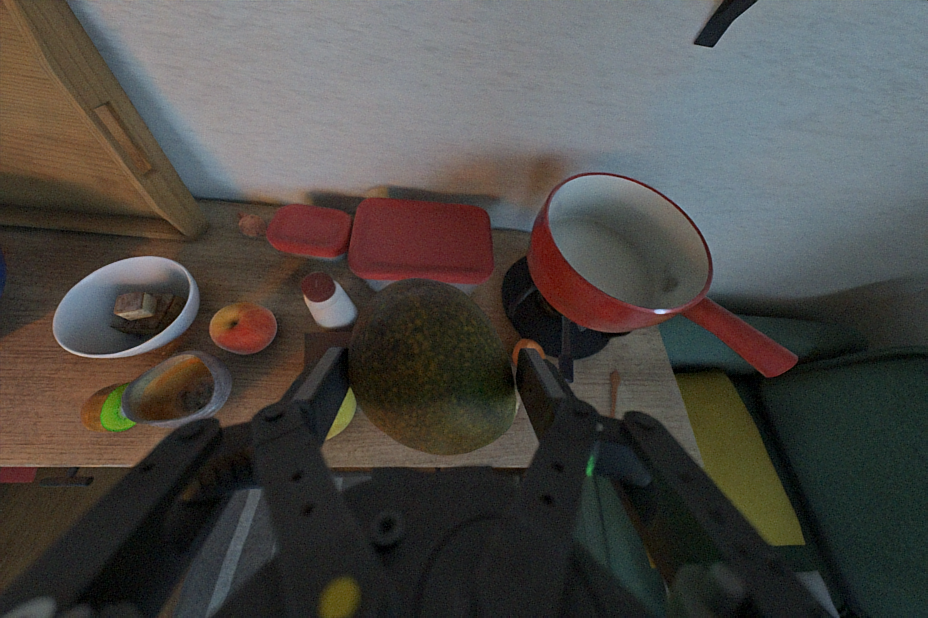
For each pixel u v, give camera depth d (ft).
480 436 0.398
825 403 2.342
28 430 1.099
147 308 1.197
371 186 1.646
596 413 0.300
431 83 1.167
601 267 1.349
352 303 1.427
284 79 1.160
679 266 1.256
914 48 1.046
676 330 2.409
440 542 0.184
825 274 2.444
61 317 1.119
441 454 0.400
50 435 1.101
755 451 2.271
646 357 1.620
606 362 1.571
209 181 1.627
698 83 1.156
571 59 1.088
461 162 1.497
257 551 2.877
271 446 0.242
